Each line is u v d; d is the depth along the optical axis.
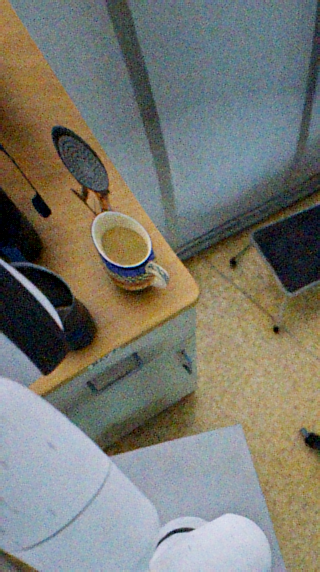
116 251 0.604
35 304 0.274
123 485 0.307
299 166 1.336
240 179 1.187
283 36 1.021
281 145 1.198
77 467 0.262
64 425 0.264
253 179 1.228
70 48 0.791
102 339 0.617
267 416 1.474
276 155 1.214
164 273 0.578
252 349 1.459
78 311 0.532
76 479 0.260
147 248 0.602
